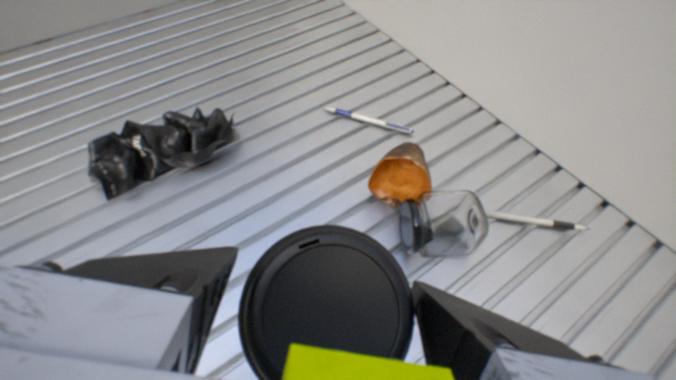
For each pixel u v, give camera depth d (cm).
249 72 66.9
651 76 42.4
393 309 13.8
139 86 63.6
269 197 51.7
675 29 38.8
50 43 69.4
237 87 65.1
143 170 52.7
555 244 50.6
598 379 9.1
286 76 66.7
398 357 13.3
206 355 39.8
